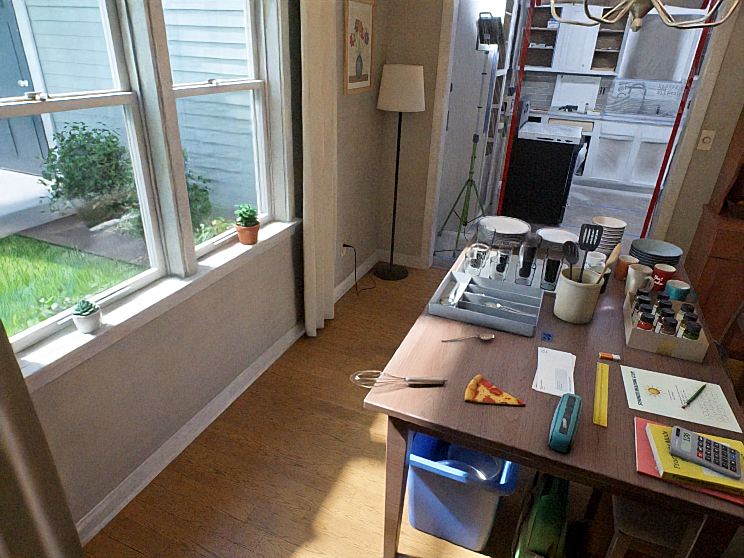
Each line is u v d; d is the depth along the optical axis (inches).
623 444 49.43
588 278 72.33
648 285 83.30
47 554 58.11
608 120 240.73
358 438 89.07
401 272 152.15
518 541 71.74
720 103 110.86
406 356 61.80
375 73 130.47
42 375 57.71
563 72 260.47
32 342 59.63
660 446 47.75
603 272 69.51
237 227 88.98
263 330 103.73
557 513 58.71
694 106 112.70
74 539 63.44
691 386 58.37
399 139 134.47
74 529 62.63
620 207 226.42
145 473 77.88
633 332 64.70
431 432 55.49
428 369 59.52
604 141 246.23
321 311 117.80
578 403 51.79
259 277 98.09
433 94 134.32
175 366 80.10
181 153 71.74
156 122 67.42
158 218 74.00
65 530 62.51
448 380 57.73
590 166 252.07
